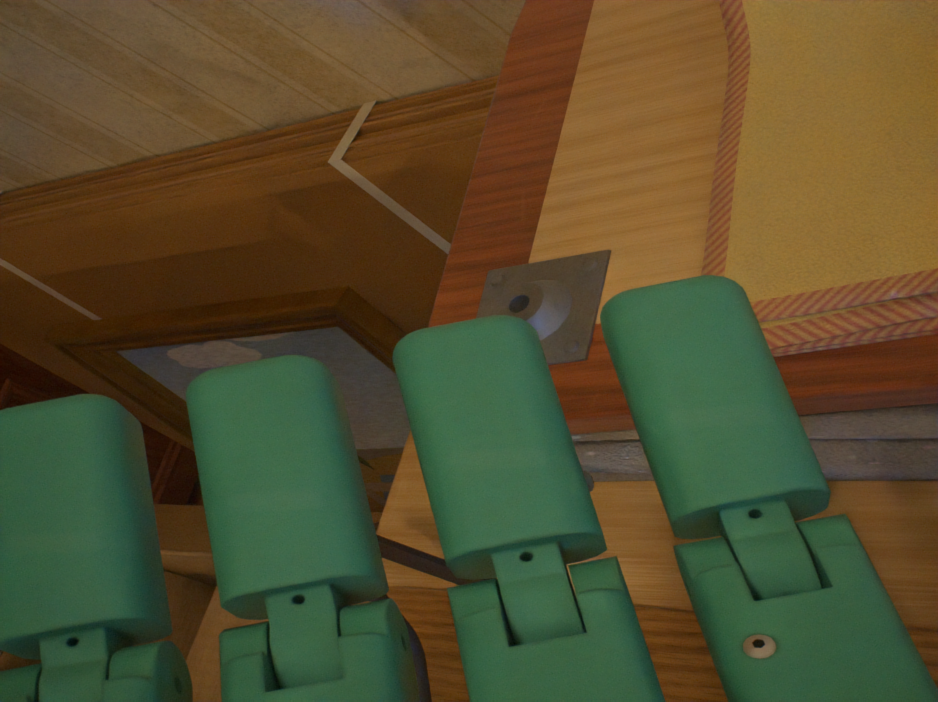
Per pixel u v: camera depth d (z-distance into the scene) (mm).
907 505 493
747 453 134
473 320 146
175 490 1917
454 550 134
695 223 536
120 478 143
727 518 134
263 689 126
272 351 1374
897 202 474
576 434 547
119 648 138
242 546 136
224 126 1171
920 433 464
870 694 116
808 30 537
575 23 646
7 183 1368
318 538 135
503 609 133
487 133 641
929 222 460
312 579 133
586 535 134
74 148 1265
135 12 1023
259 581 134
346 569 134
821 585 131
